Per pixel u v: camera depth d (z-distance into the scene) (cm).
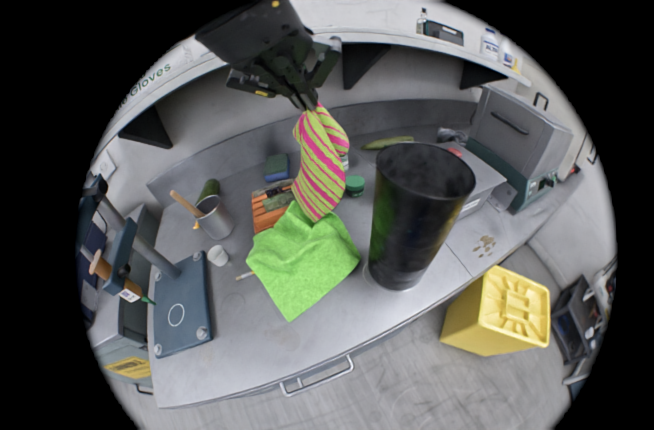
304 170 28.0
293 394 30.8
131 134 19.2
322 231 35.1
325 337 28.0
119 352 24.7
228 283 33.4
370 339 28.1
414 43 23.7
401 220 18.2
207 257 36.8
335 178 27.8
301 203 34.3
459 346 96.0
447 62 49.3
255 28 6.6
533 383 77.6
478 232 37.5
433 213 16.1
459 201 15.2
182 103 32.0
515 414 69.6
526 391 76.2
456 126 70.0
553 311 94.0
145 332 30.2
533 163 29.1
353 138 61.0
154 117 27.7
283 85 15.7
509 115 28.6
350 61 39.1
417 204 15.8
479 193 30.8
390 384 92.3
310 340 27.8
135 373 36.1
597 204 59.4
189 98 32.2
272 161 49.4
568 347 76.2
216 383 23.7
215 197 36.6
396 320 29.0
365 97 54.8
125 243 18.6
